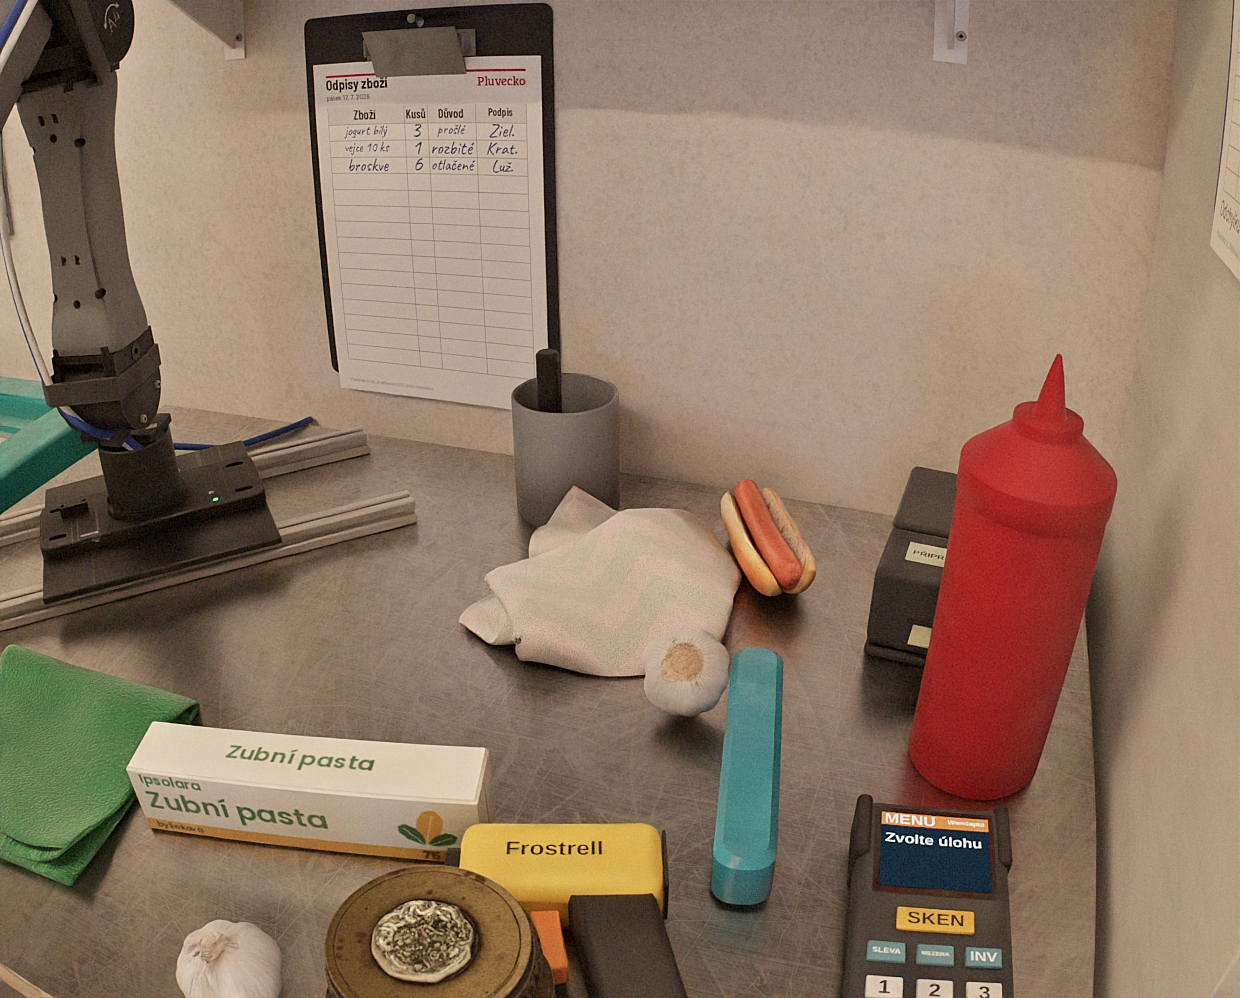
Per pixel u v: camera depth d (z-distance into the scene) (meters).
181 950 0.428
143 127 0.864
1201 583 0.427
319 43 0.765
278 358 0.938
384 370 0.896
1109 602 0.652
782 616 0.678
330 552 0.748
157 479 0.716
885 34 0.636
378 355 0.891
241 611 0.680
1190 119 0.517
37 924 0.428
